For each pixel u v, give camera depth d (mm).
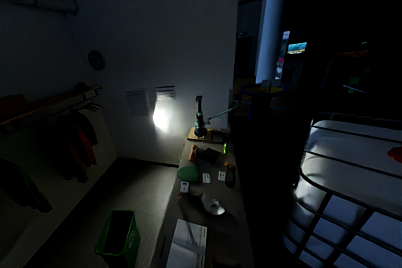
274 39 5338
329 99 4255
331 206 866
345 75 4598
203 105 2000
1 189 1442
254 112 3552
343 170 942
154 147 2682
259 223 1703
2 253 1452
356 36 9485
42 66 1778
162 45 1821
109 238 1511
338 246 904
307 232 997
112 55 2115
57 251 1762
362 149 1070
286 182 2115
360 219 775
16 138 1549
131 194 2337
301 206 1016
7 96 1336
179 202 1153
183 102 2079
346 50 4581
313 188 929
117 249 1624
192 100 2020
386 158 973
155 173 2668
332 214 876
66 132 1833
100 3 1840
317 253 1038
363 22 9044
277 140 2975
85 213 2159
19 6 1565
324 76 4877
